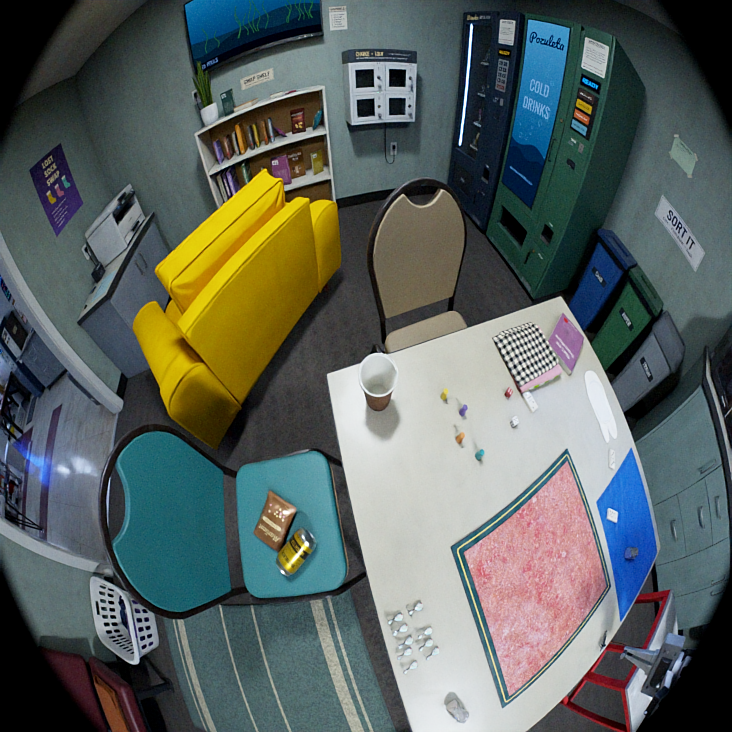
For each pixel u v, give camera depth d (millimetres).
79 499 797
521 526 365
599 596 224
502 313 1613
